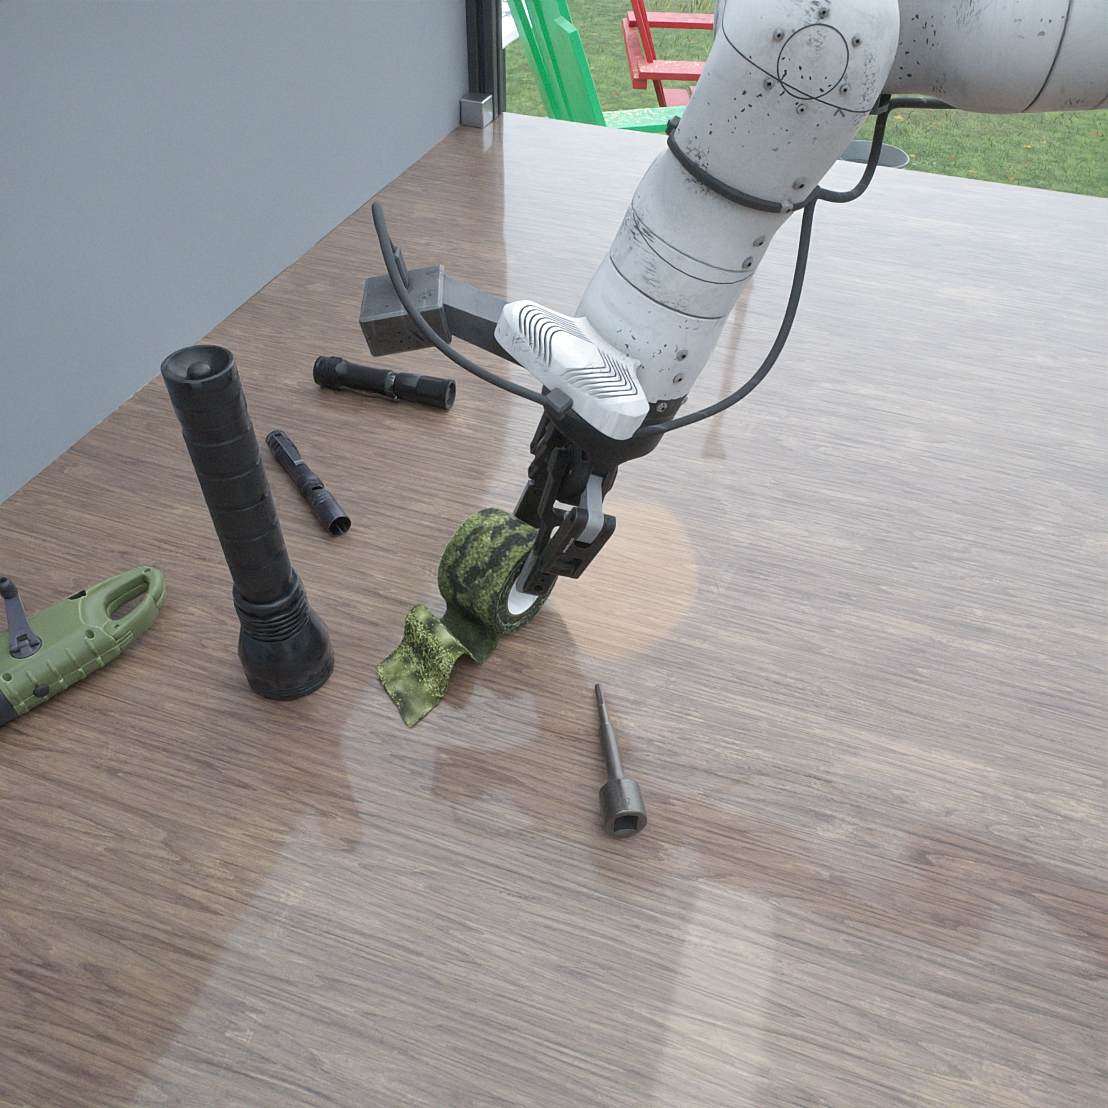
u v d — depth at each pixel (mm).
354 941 438
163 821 482
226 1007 415
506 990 424
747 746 527
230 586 609
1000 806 503
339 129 979
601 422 408
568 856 474
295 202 933
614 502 685
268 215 893
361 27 972
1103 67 329
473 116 1263
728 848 480
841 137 347
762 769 516
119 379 749
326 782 502
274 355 822
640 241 404
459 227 1032
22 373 652
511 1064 401
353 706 540
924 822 494
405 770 509
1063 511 692
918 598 620
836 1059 406
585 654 575
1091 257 1022
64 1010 412
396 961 432
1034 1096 397
